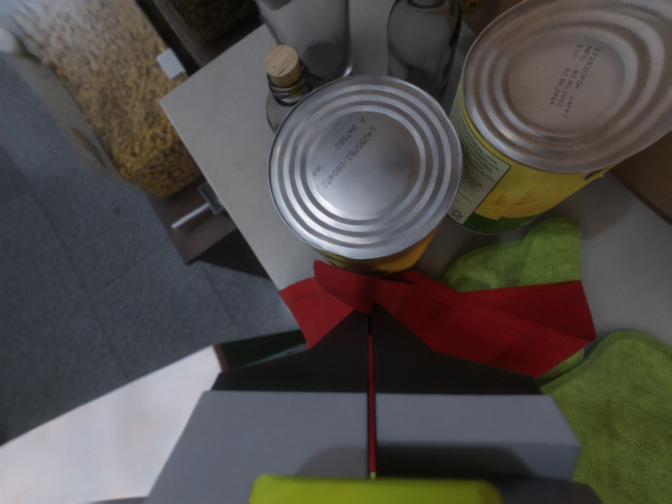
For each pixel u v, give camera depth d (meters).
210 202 0.582
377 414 0.072
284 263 0.239
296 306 0.218
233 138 0.260
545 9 0.138
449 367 0.087
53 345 1.220
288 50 0.149
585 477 0.181
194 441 0.068
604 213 0.216
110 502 0.074
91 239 1.270
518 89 0.135
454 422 0.069
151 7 0.697
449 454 0.067
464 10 0.193
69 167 1.336
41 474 0.367
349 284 0.120
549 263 0.206
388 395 0.076
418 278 0.219
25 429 1.181
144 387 0.367
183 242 0.603
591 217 0.217
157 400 0.363
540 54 0.136
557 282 0.199
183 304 1.180
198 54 0.422
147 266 1.221
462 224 0.221
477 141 0.137
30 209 1.325
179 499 0.058
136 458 0.356
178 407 0.359
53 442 0.371
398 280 0.209
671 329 0.202
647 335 0.200
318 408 0.074
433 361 0.090
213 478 0.061
